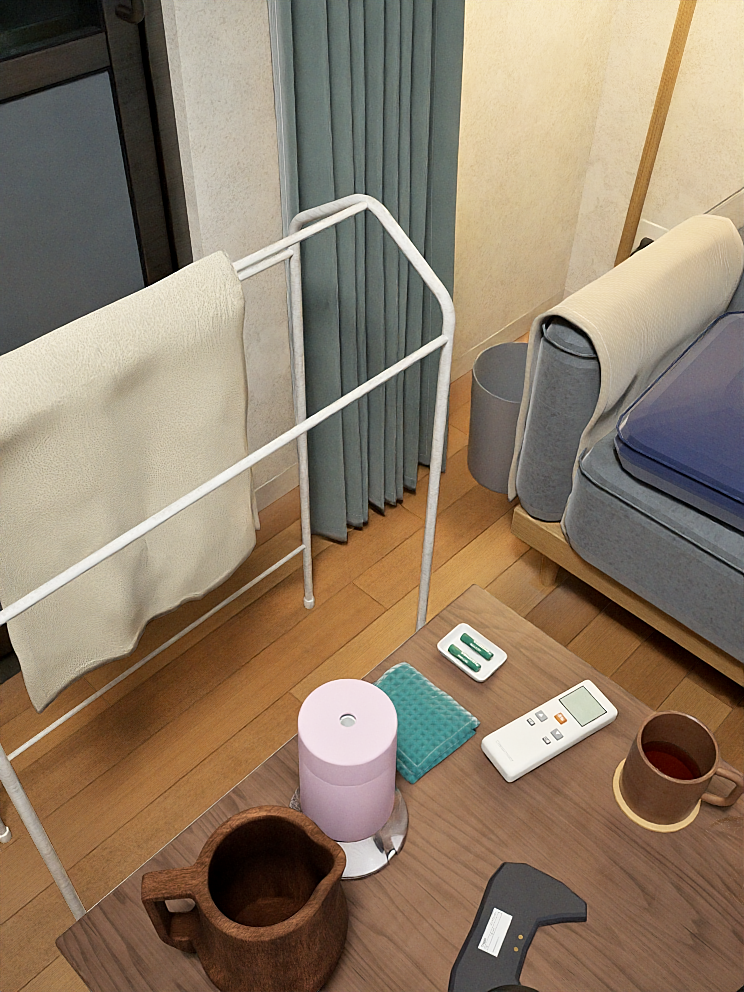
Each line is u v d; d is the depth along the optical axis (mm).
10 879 1306
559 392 1351
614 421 1427
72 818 1372
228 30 1207
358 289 1423
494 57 1633
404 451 1778
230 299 908
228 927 697
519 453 1524
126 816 1377
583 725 999
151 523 832
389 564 1732
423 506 1839
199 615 1639
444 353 1055
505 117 1748
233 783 1419
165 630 1614
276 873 856
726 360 1358
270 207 1426
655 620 1469
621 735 1017
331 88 1208
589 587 1707
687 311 1408
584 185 2097
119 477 921
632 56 1862
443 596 1683
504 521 1817
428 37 1254
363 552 1751
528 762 967
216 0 1171
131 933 858
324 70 1154
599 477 1367
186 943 784
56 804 1387
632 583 1421
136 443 929
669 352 1440
